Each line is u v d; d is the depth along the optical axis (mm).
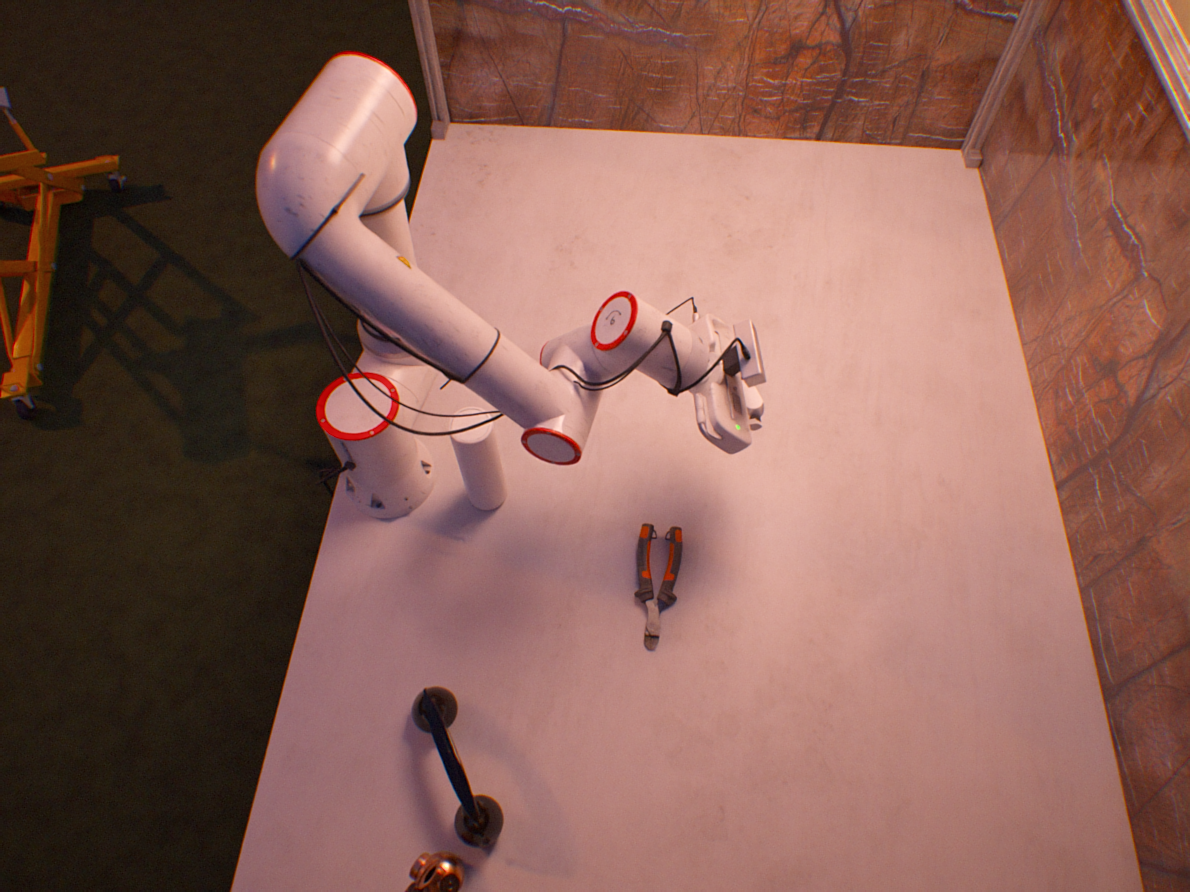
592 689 1176
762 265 1599
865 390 1447
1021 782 1111
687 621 1229
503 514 1320
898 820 1086
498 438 1393
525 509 1324
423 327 912
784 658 1200
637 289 1566
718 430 1062
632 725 1151
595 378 1056
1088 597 1228
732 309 1541
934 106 1695
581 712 1160
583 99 1744
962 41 1568
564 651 1205
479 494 1272
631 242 1629
